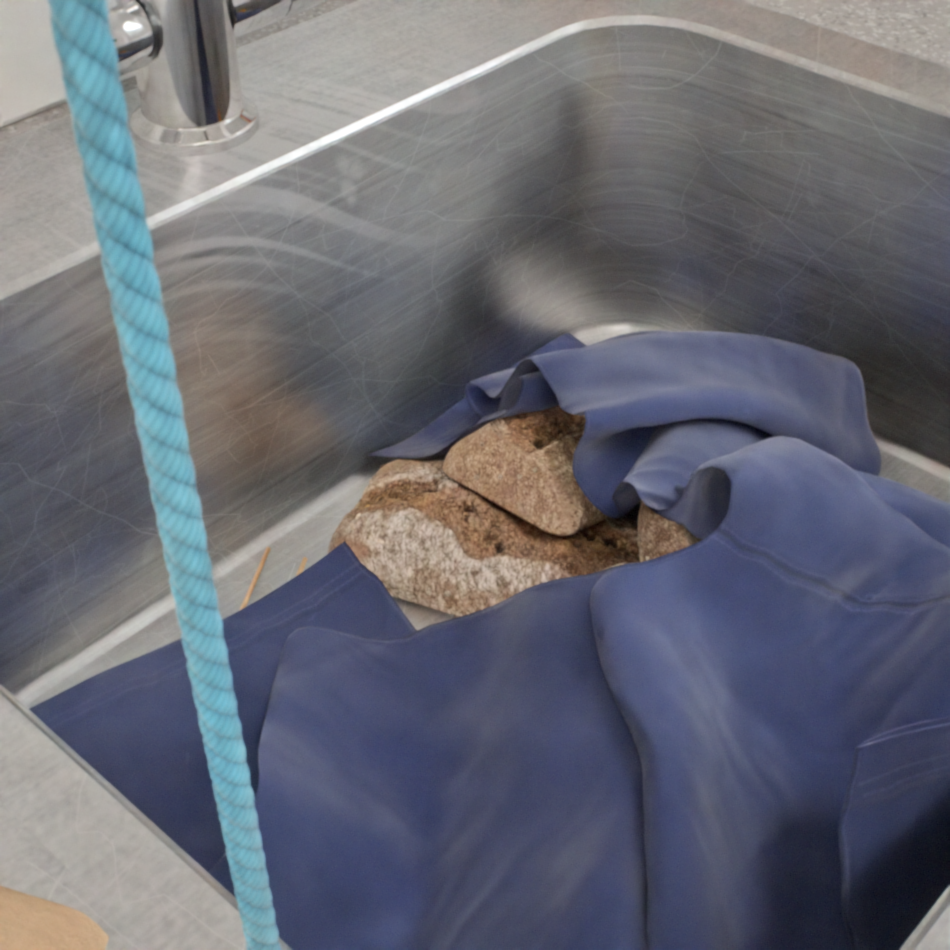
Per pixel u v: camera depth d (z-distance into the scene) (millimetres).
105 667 602
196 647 103
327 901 498
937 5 711
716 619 523
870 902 429
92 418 562
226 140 587
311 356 641
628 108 721
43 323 527
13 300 514
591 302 780
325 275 627
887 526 536
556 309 768
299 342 631
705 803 473
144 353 86
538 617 544
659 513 514
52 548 572
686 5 705
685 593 518
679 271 761
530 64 674
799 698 527
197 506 95
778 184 694
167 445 91
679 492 535
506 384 637
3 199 558
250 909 125
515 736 520
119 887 321
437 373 713
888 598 539
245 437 629
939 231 646
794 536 518
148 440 91
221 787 114
